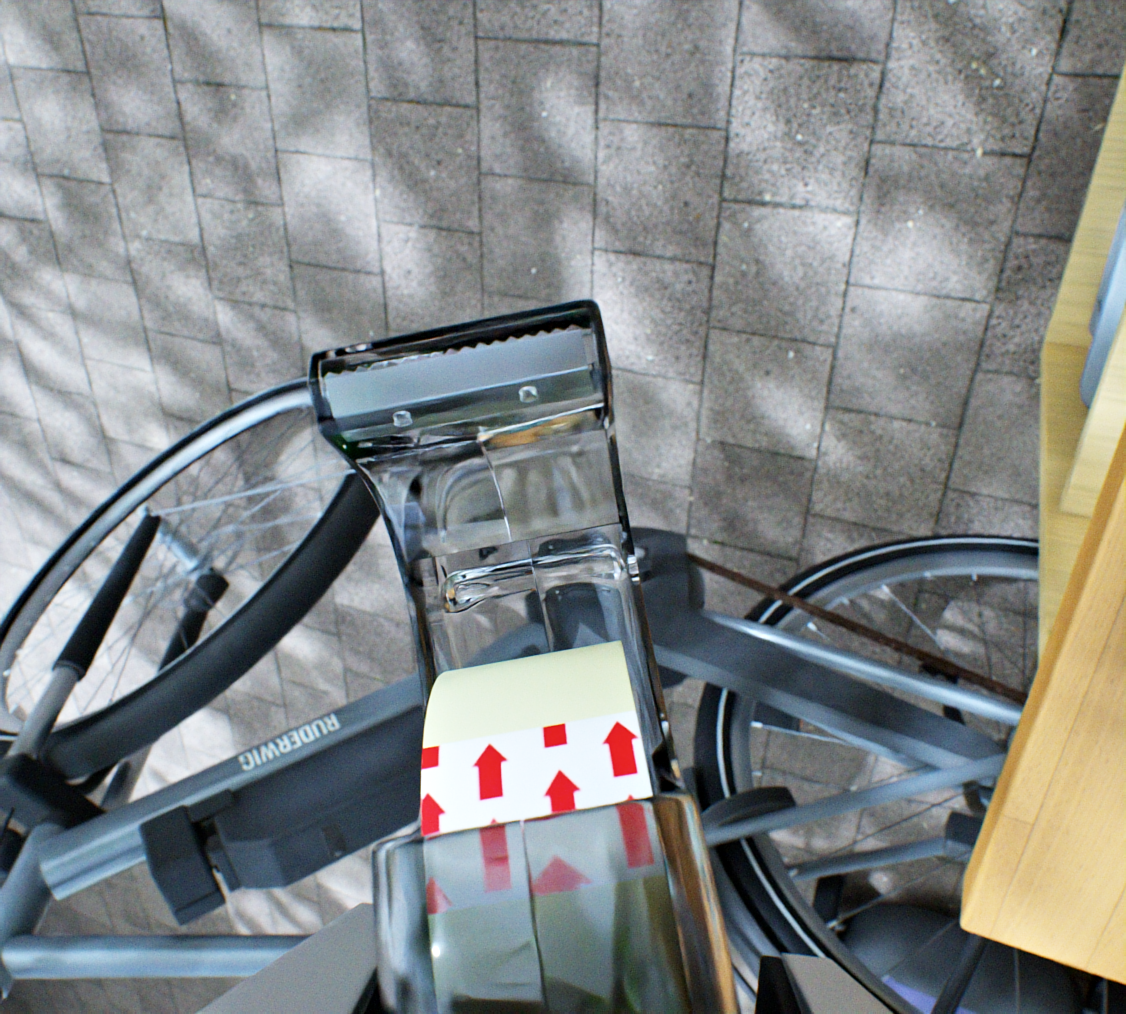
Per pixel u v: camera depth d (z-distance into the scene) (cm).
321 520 116.0
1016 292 111.5
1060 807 42.6
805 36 107.6
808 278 120.1
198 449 164.2
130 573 124.9
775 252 120.2
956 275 113.2
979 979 145.5
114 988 322.5
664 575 116.3
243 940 89.1
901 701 99.7
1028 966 146.7
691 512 143.3
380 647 185.8
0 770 99.1
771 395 129.5
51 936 90.8
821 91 109.6
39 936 90.9
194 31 137.7
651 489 144.2
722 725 103.4
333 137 137.0
